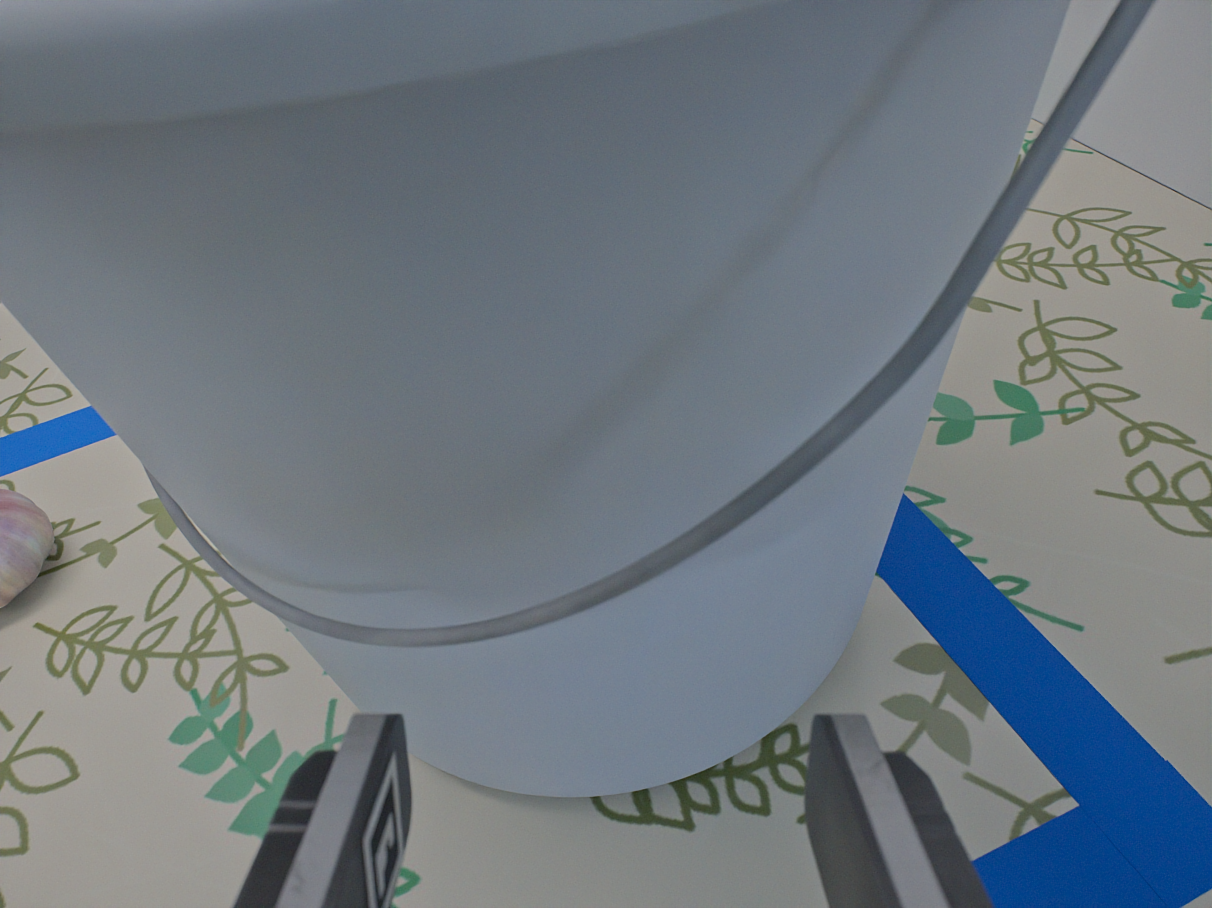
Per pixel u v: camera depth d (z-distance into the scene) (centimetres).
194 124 10.5
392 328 13.0
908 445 22.4
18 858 31.5
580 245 12.1
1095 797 28.2
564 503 16.5
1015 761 29.3
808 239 13.5
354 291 12.4
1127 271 45.6
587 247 12.2
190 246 12.1
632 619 20.3
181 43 8.1
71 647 37.7
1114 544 34.5
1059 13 15.1
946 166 14.5
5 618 39.3
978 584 34.0
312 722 33.7
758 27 10.5
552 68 10.1
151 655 36.9
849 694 31.7
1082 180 51.6
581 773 27.3
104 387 16.7
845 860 11.5
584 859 29.0
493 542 17.3
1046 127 10.4
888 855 10.4
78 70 8.4
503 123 10.6
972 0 12.1
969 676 31.5
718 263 13.1
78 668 36.9
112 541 41.7
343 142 10.6
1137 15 9.9
